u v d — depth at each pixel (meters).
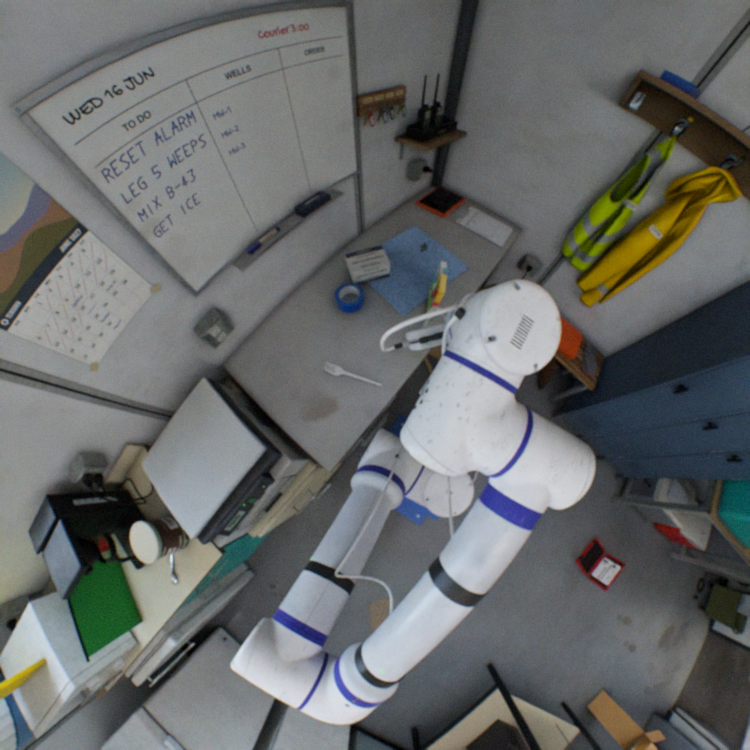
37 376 0.291
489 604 1.243
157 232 0.395
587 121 0.502
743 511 0.495
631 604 1.096
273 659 0.251
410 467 0.693
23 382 0.264
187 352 0.717
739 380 0.413
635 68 0.277
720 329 0.489
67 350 0.340
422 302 0.982
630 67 0.283
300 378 0.892
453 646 1.147
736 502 0.546
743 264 0.389
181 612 0.669
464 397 0.246
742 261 0.388
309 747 0.614
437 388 0.268
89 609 0.360
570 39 0.318
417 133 0.713
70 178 0.190
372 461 0.680
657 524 1.260
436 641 0.227
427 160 0.958
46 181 0.163
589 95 0.425
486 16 0.377
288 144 0.493
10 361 0.229
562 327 1.320
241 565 1.273
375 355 0.916
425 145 0.730
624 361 1.088
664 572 1.140
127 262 0.382
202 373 0.839
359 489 0.619
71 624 0.329
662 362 0.770
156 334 0.569
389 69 0.476
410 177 1.023
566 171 0.724
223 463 0.604
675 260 0.612
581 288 1.035
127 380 0.547
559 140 0.635
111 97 0.157
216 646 0.963
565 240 1.003
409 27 0.372
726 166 0.273
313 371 0.900
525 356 0.223
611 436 1.229
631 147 0.464
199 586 0.692
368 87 0.497
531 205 0.989
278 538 1.408
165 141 0.274
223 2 0.152
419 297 0.984
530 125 0.659
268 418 0.945
